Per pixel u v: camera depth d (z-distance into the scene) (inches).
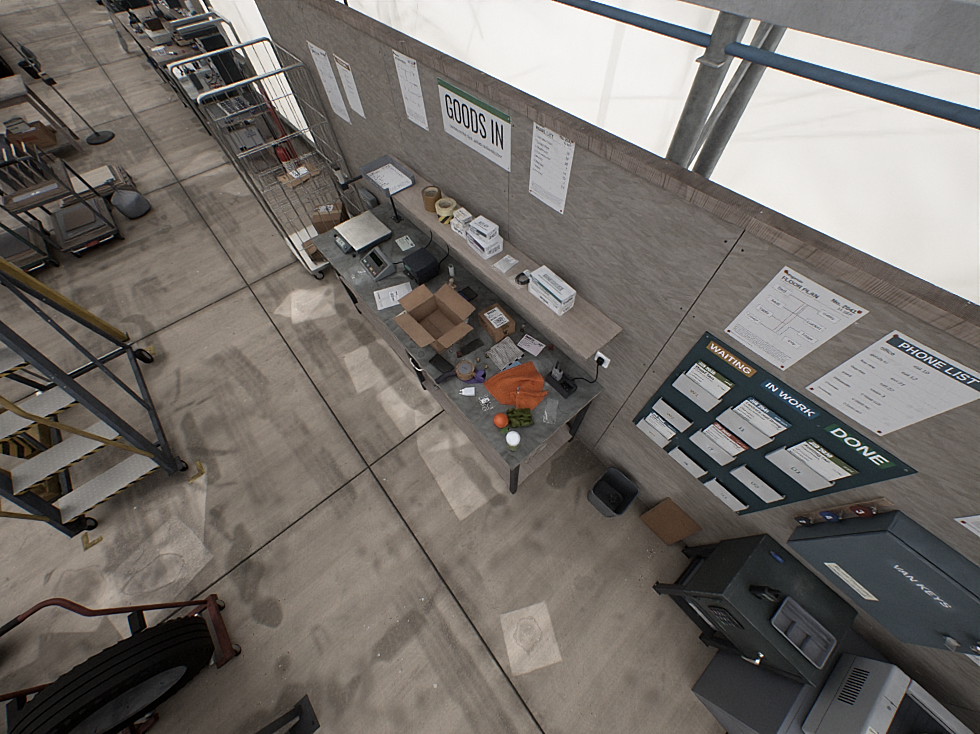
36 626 90.20
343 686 81.98
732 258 40.84
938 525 40.65
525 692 80.34
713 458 62.91
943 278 39.89
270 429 115.29
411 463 107.94
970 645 40.97
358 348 130.60
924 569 40.83
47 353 134.21
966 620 40.58
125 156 205.09
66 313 108.87
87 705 60.18
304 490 104.93
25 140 193.28
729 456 59.37
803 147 42.41
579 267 62.32
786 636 56.44
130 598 92.49
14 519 103.72
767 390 47.13
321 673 83.31
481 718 78.41
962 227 36.75
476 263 72.21
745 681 69.13
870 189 40.18
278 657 85.12
